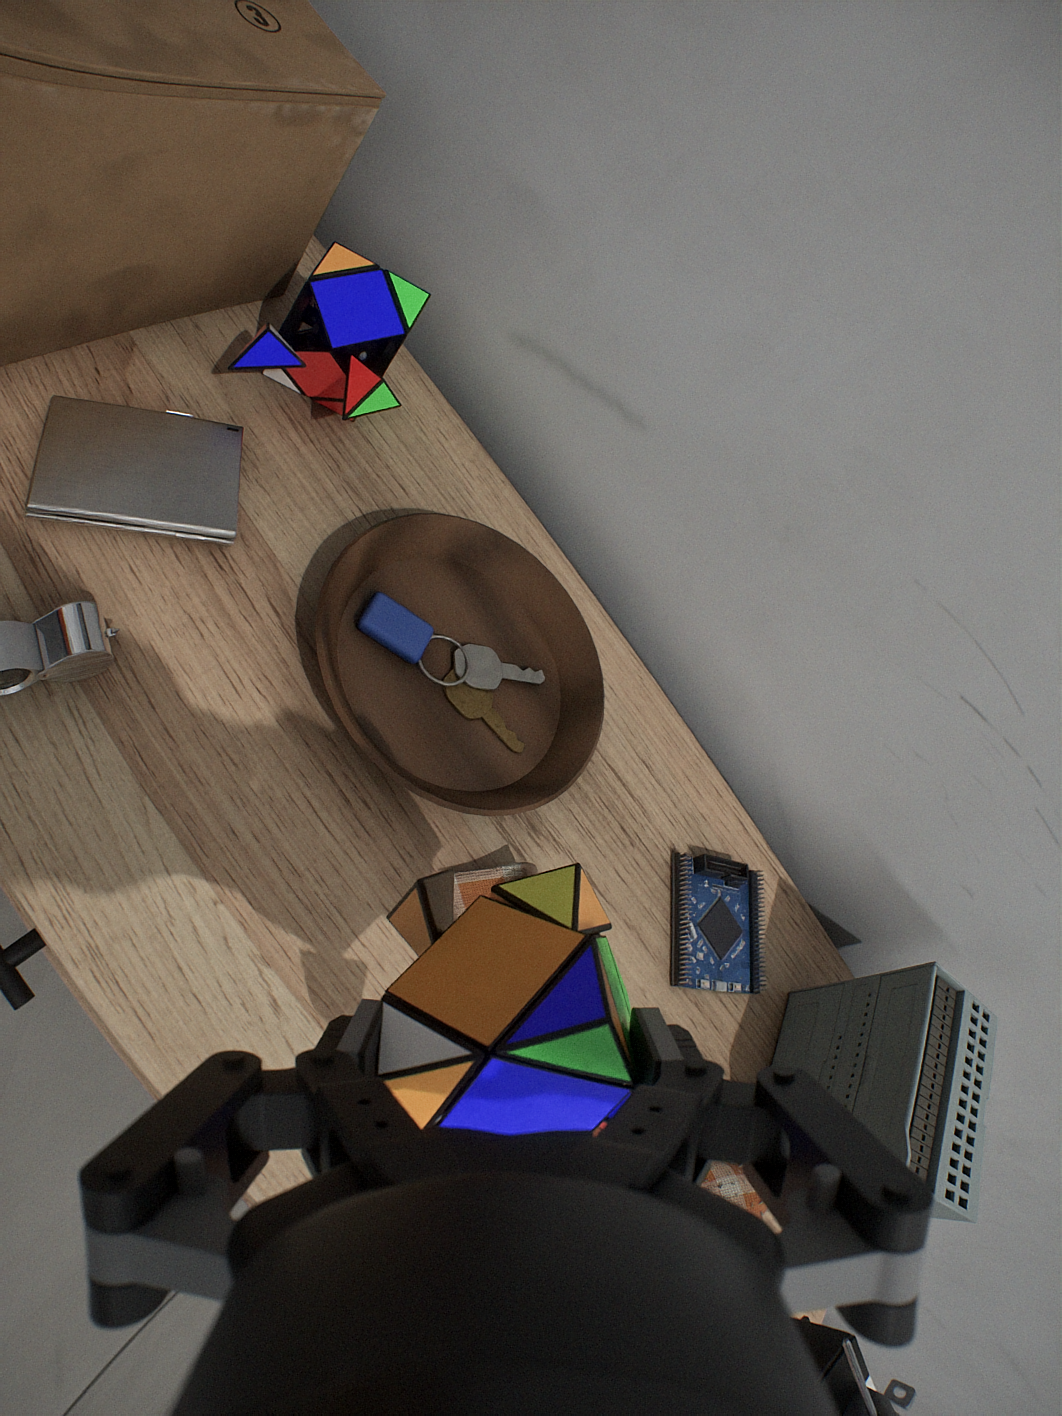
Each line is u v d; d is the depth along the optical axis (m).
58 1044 0.842
